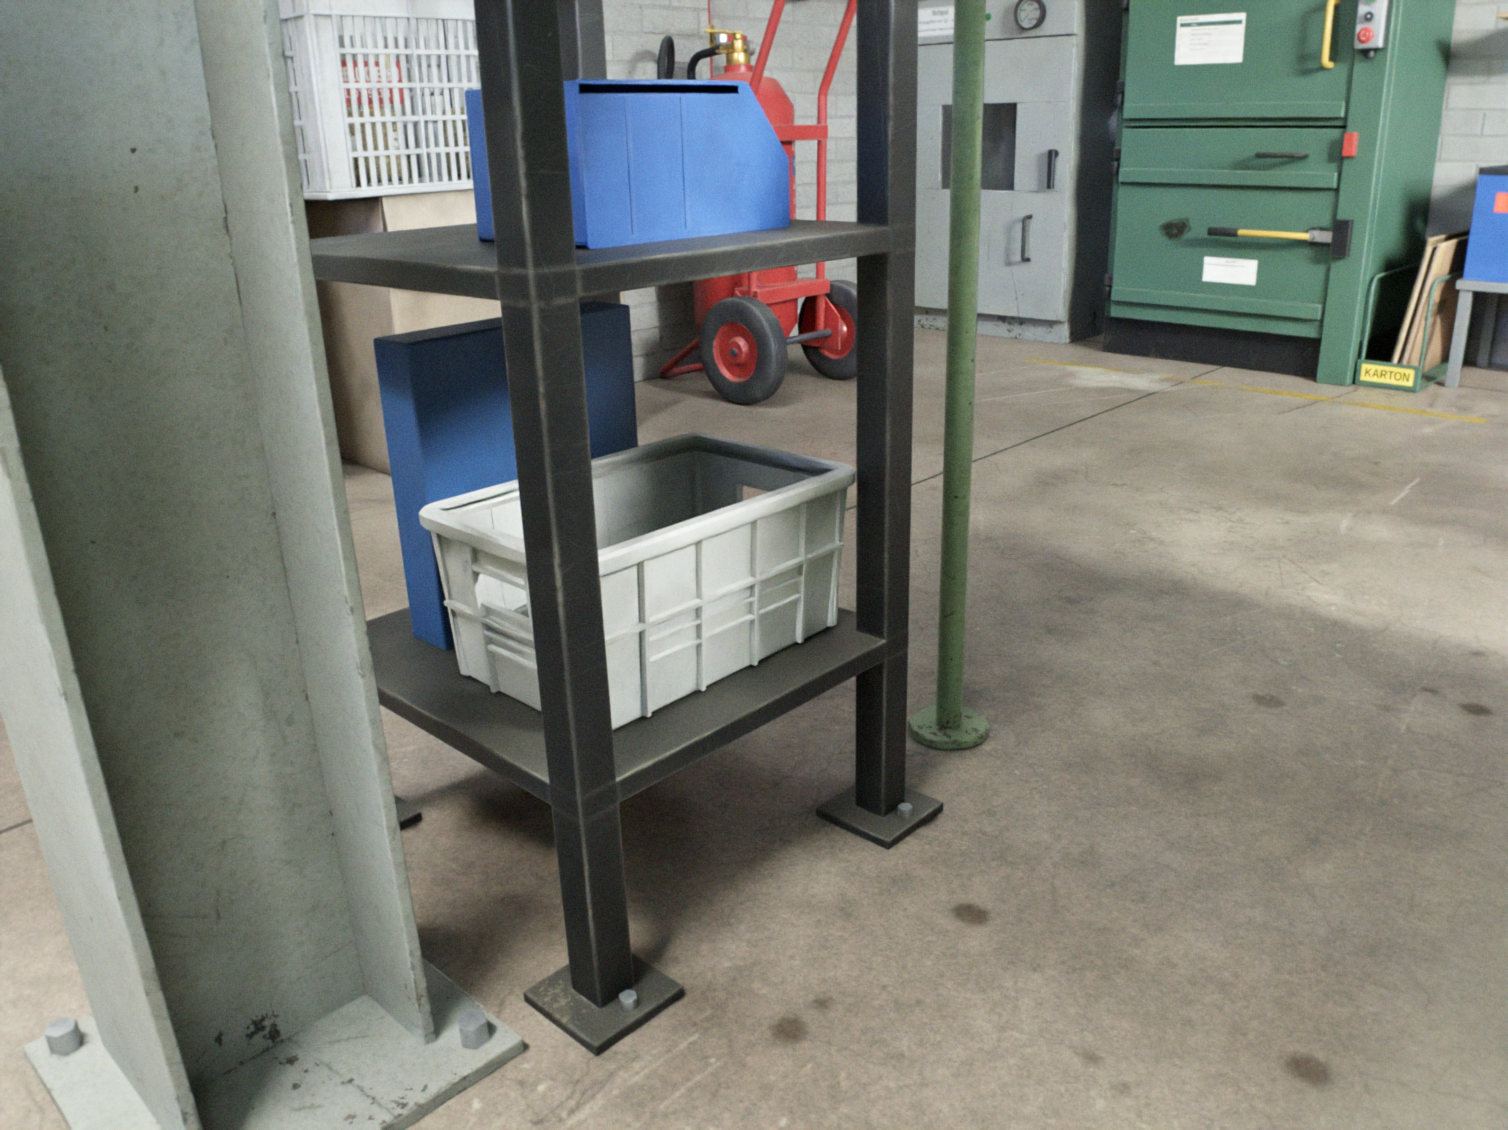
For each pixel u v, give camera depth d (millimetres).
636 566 965
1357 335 3203
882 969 1032
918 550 2053
